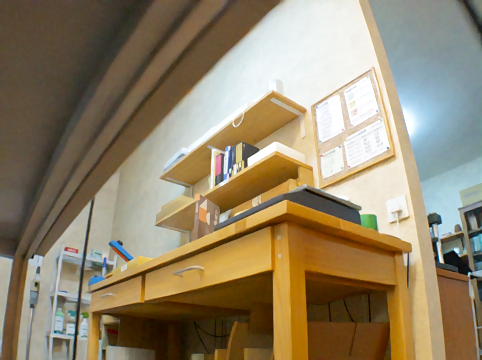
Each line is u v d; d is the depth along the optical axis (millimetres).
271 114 1903
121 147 443
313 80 1902
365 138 1511
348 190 1529
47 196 528
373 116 1507
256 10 266
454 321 1282
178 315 1867
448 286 1334
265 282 1047
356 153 1530
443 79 3074
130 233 3409
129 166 3980
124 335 2030
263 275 902
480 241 3827
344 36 1793
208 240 1069
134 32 259
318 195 986
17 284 882
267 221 892
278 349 777
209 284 1036
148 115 386
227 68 2739
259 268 888
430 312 1112
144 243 3077
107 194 4017
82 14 288
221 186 1878
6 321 819
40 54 327
